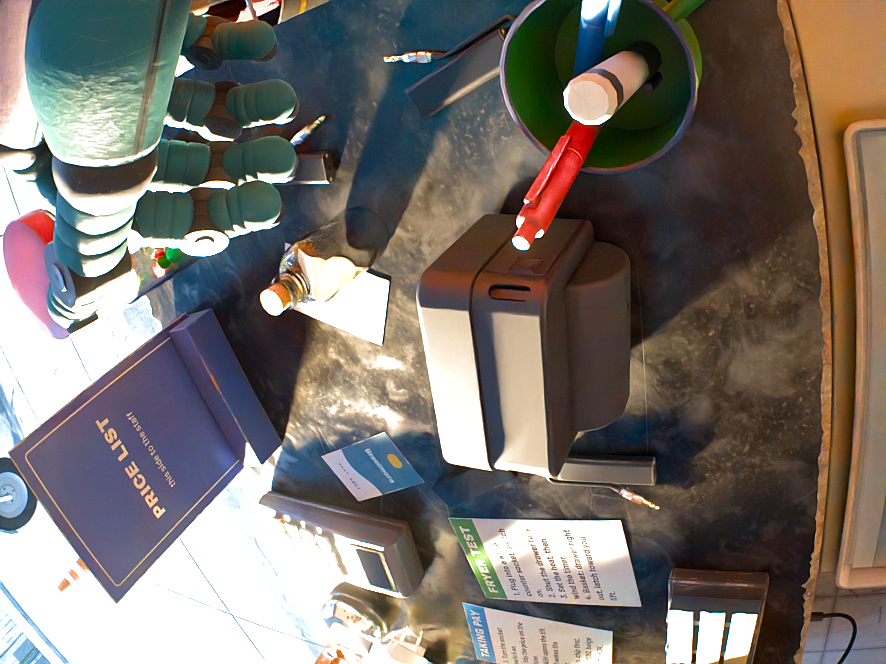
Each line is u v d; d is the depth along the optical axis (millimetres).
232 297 510
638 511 448
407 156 383
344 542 558
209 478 534
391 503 556
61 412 419
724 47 277
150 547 468
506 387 311
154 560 469
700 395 381
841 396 484
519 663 615
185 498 508
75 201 107
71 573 3872
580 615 535
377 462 534
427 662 630
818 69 373
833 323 460
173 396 514
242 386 546
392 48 350
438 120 363
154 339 504
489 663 640
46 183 122
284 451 584
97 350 2563
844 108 377
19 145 106
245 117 176
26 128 100
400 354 464
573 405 340
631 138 301
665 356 379
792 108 277
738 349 356
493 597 568
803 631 443
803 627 440
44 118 91
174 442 508
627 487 441
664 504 435
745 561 430
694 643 449
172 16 88
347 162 402
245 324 519
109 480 447
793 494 385
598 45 247
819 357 334
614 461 423
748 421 375
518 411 316
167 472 497
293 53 376
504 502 498
